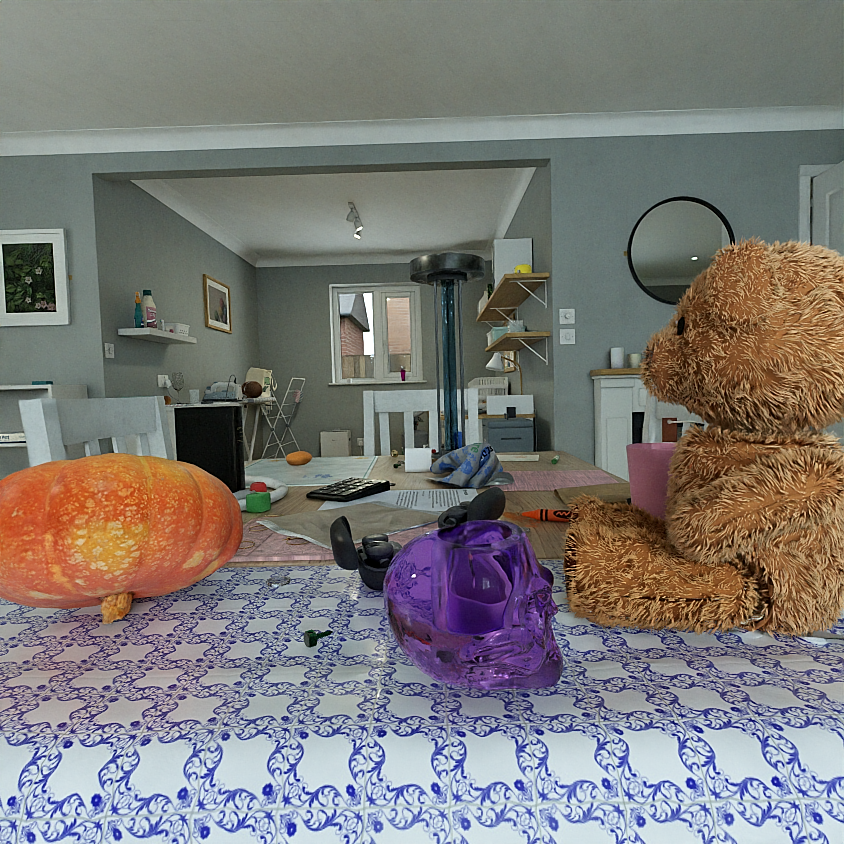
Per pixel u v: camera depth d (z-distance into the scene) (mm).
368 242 5492
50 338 3189
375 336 6241
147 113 2882
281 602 440
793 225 3111
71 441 933
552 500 817
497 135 3092
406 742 256
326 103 2831
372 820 235
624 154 3099
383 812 236
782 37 2388
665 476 571
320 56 2434
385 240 5436
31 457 852
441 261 1102
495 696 298
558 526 664
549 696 296
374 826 234
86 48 2334
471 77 2630
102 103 2772
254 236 5177
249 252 5697
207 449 907
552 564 520
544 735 259
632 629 377
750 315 333
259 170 3161
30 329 3187
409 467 1132
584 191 3113
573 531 374
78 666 343
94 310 3177
